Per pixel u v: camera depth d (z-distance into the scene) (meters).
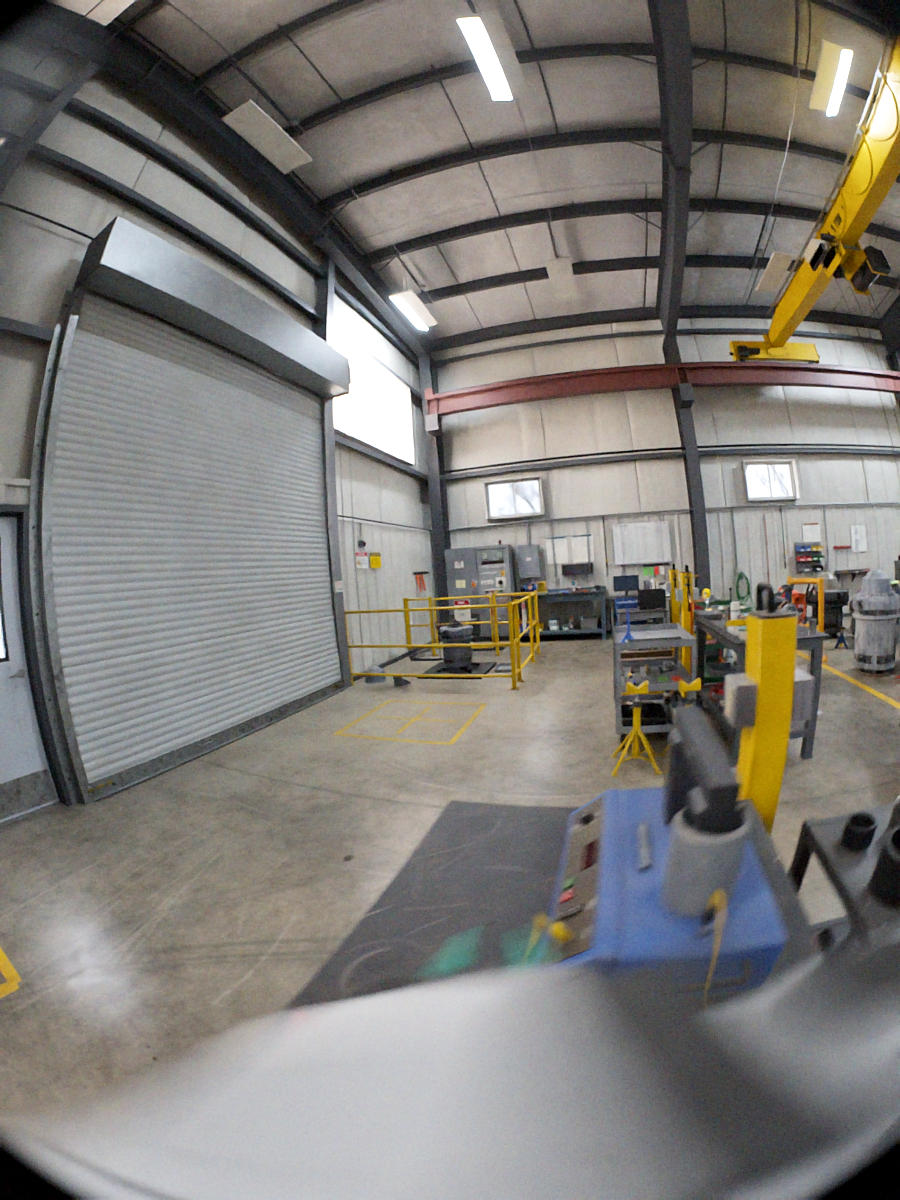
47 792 2.126
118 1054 0.555
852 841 0.521
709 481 7.898
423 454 9.743
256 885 1.749
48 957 0.850
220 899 1.597
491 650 7.960
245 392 4.299
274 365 4.488
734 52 1.440
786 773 2.199
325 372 5.053
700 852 0.412
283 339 4.243
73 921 1.140
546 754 3.266
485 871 0.741
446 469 9.740
